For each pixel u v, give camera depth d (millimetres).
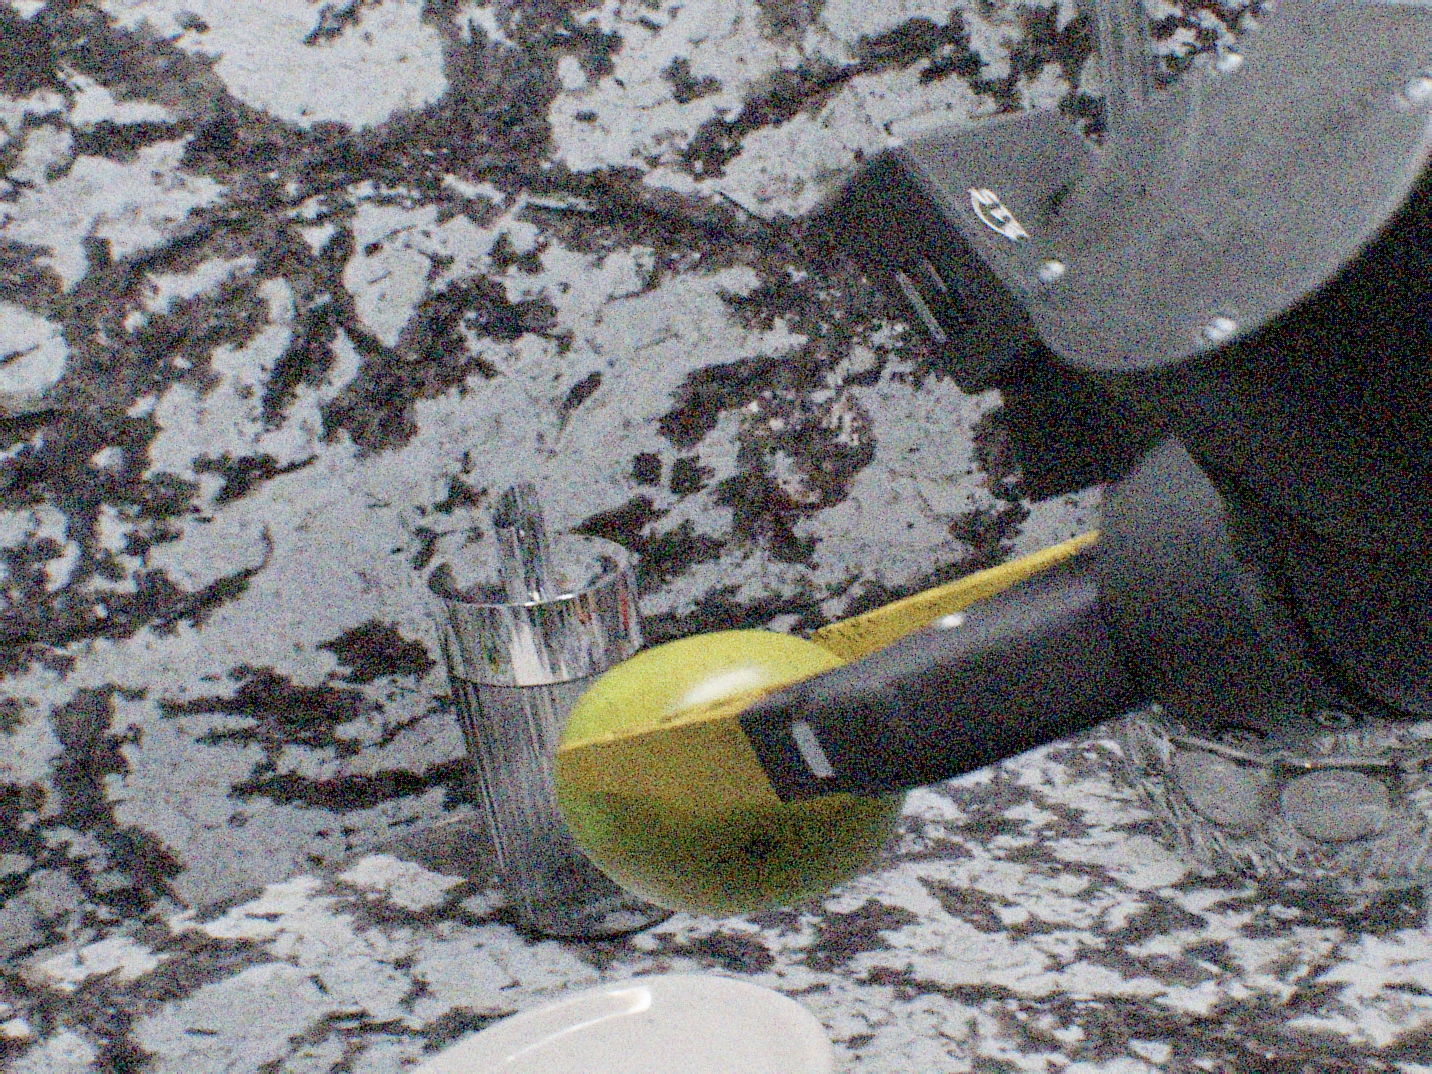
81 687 631
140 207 595
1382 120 197
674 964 614
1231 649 268
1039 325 226
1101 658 281
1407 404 201
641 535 735
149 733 649
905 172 285
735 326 730
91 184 584
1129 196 227
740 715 303
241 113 603
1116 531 282
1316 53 214
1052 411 294
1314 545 255
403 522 679
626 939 632
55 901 647
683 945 624
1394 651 253
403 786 711
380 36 620
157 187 596
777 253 731
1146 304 211
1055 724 279
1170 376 204
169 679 648
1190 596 270
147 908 667
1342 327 193
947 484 811
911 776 277
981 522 828
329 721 686
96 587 624
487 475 692
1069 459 297
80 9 565
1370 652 255
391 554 680
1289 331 194
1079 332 218
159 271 604
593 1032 570
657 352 715
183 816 665
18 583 609
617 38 667
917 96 744
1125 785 694
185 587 641
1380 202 189
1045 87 777
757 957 613
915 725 277
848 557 793
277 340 633
